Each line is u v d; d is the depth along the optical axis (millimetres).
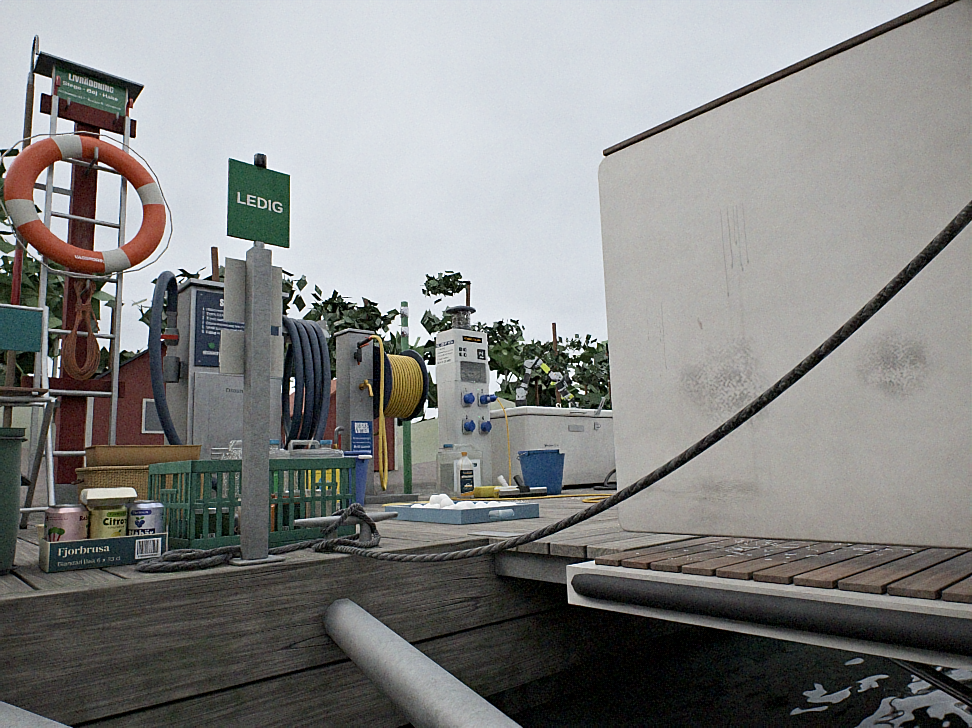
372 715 1322
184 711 1098
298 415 3363
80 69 3166
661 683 1853
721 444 1141
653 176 1282
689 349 1199
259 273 1328
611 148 1356
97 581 1092
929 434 922
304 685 1238
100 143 3050
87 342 2969
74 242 3081
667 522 1205
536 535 996
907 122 970
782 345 1078
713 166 1191
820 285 1042
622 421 1292
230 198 1325
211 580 1149
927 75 956
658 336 1248
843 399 1005
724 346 1151
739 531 1107
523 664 1605
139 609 1070
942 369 916
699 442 825
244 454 1286
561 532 1618
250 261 1332
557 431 4516
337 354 3946
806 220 1065
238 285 1337
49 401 2168
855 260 1008
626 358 1296
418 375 4029
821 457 1022
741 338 1129
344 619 1175
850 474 991
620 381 1302
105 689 1025
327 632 1262
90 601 1027
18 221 2802
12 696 949
